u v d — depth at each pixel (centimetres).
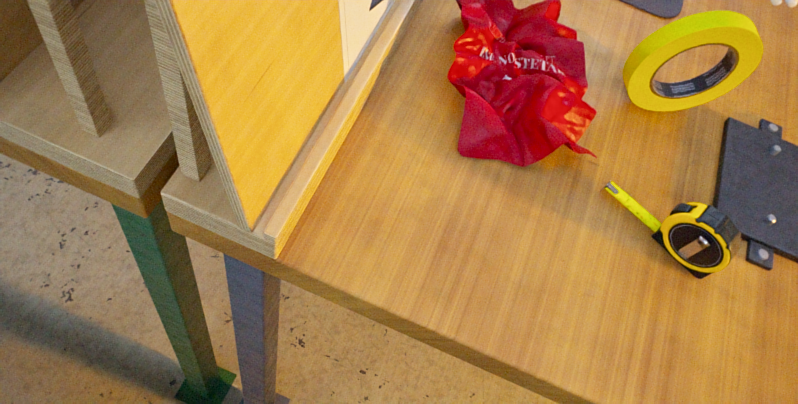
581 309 54.1
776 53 75.7
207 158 49.6
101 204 146.5
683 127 66.8
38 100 51.2
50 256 138.5
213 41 35.2
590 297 54.8
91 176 51.7
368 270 52.3
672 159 64.3
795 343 56.2
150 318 135.7
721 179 62.9
